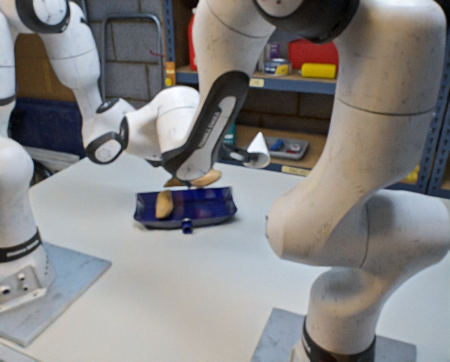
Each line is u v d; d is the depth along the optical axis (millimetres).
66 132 2474
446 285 950
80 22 850
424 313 868
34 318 848
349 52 402
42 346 800
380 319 856
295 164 1666
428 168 1437
